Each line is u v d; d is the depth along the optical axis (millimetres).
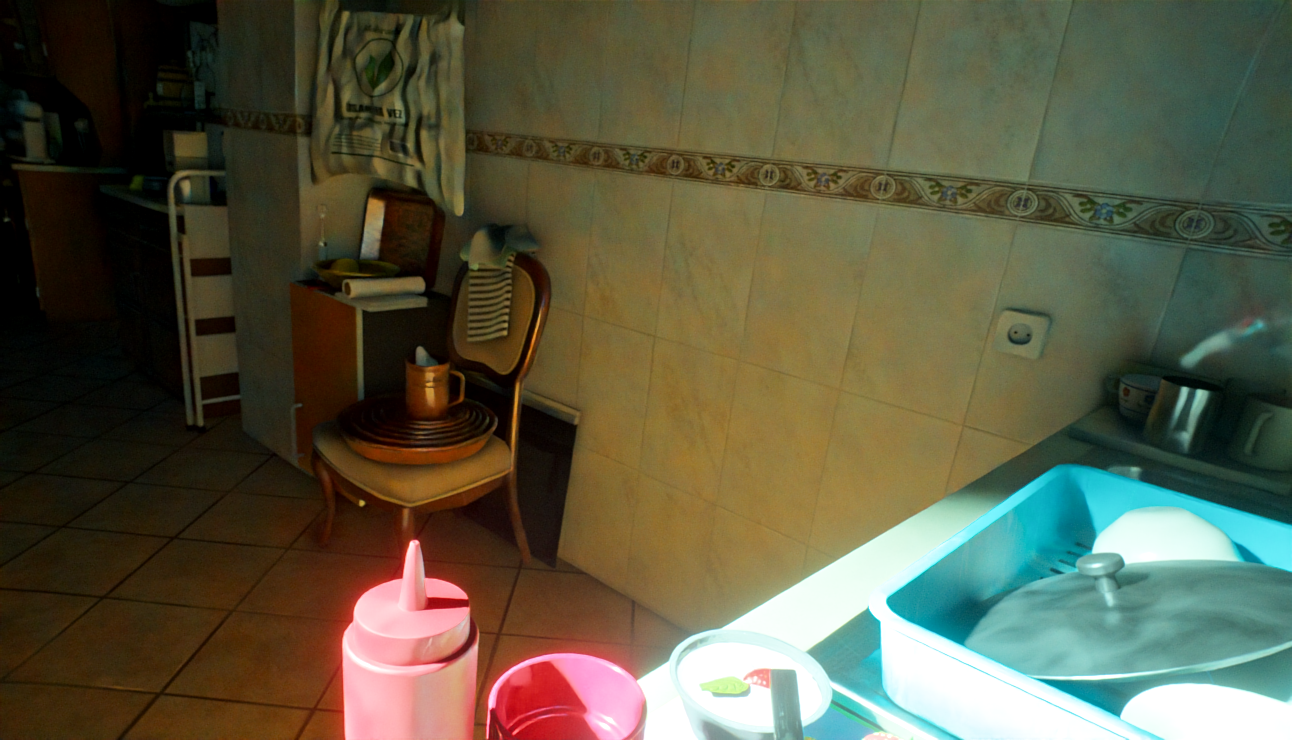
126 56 4072
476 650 346
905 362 1563
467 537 2489
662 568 2129
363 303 2243
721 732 484
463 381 2085
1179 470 1091
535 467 2361
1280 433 1054
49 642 1835
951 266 1469
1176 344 1256
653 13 1806
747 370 1818
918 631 519
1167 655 486
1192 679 565
